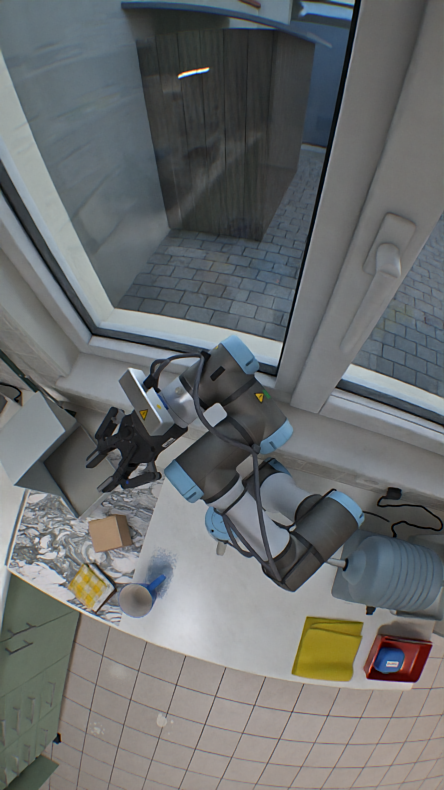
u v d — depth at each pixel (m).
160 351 0.612
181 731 1.303
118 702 1.346
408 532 0.802
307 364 0.435
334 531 0.425
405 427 0.520
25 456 0.588
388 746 1.228
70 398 0.842
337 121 0.138
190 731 1.306
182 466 0.370
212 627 0.730
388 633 0.718
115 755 1.206
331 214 0.214
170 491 0.831
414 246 0.194
